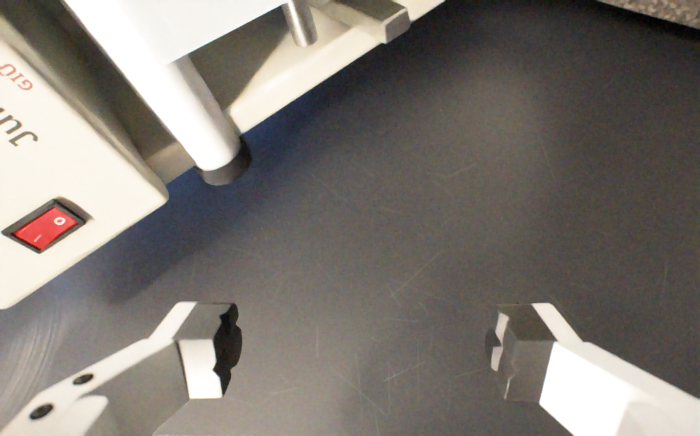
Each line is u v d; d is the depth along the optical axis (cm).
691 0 22.7
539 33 29.3
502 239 20.4
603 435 7.6
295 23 19.3
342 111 29.0
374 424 16.8
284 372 18.9
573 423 8.2
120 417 7.6
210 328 8.8
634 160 21.5
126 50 16.1
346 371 18.3
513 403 16.2
